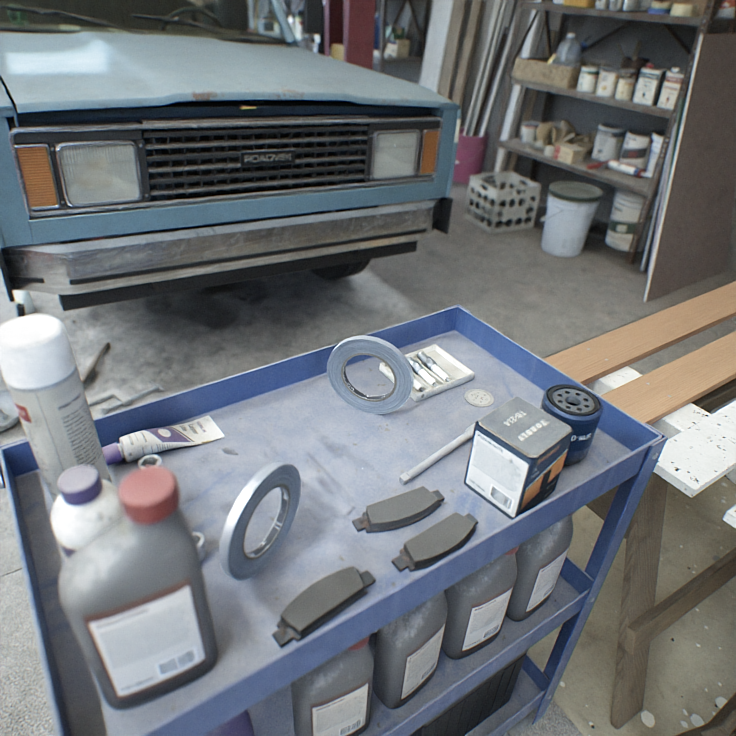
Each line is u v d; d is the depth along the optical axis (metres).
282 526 0.641
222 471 0.750
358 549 0.657
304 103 2.024
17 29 2.397
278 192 2.003
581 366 1.120
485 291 3.051
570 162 3.550
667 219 2.922
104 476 0.666
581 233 3.375
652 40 3.384
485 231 3.757
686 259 3.110
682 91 2.936
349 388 0.845
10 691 1.317
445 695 0.796
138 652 0.469
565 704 1.336
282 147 2.169
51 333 0.552
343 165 2.122
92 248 1.701
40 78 1.640
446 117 2.245
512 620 0.940
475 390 0.911
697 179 2.971
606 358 1.147
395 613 0.583
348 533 0.675
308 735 0.730
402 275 3.174
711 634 1.493
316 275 3.136
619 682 1.241
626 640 1.180
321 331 2.659
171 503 0.420
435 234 3.683
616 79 3.216
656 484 1.079
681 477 0.879
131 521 0.418
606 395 1.045
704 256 3.199
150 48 2.223
